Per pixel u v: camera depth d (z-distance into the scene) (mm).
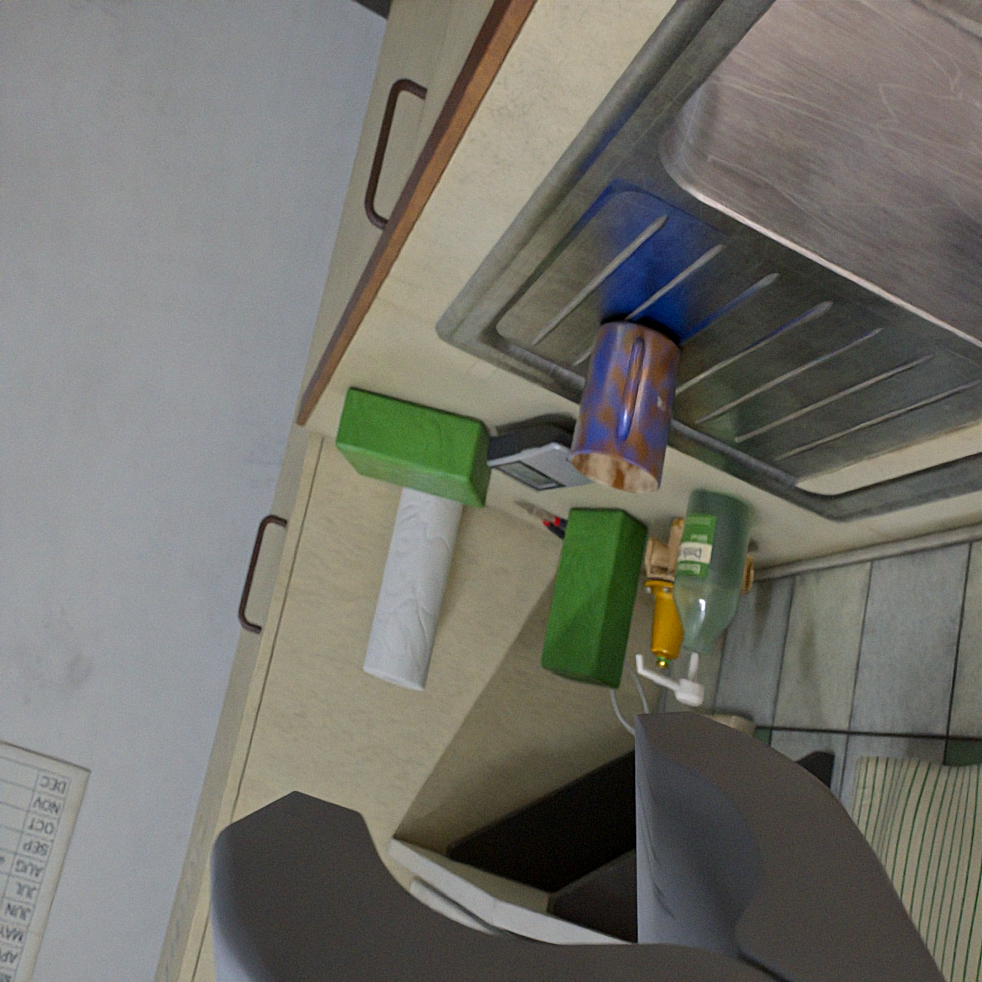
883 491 1051
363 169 1788
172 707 2000
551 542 1605
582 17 589
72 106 2057
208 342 2089
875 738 1134
